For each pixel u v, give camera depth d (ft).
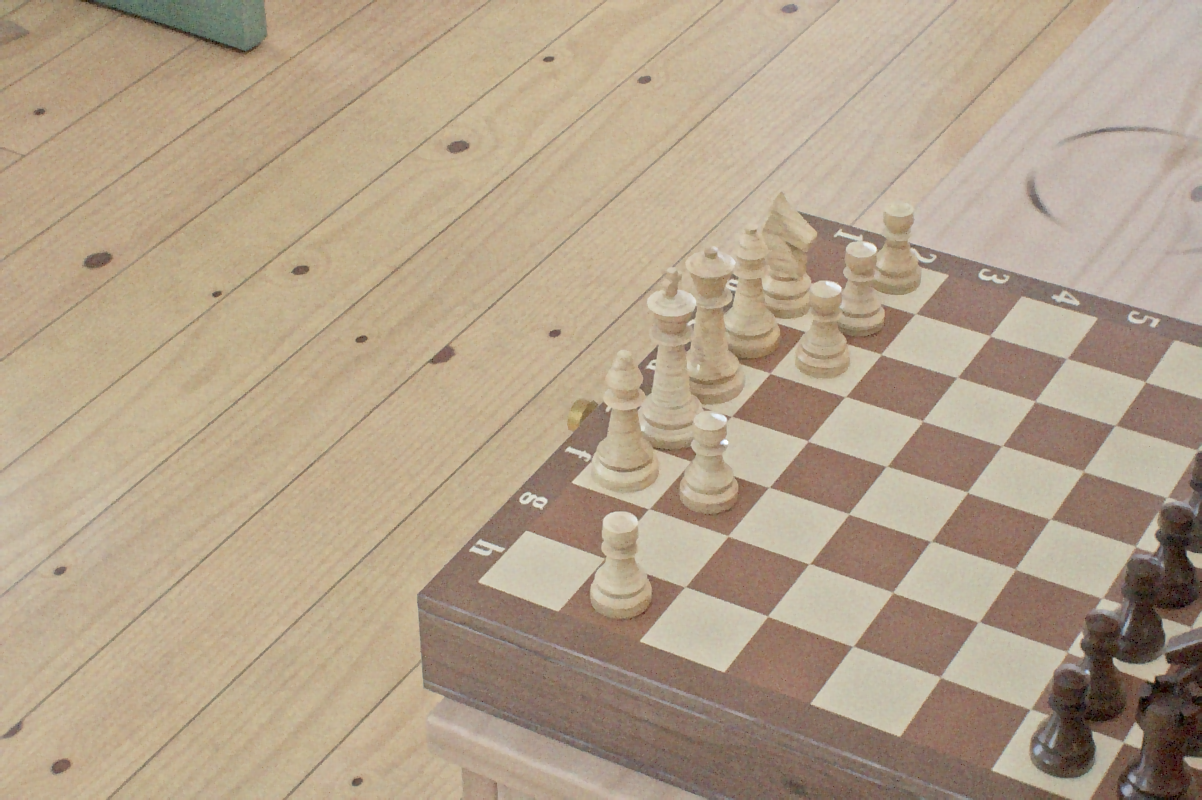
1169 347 4.004
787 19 10.092
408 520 7.649
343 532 7.608
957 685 3.399
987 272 4.175
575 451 3.810
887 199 9.036
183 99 9.647
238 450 7.929
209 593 7.395
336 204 9.049
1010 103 9.556
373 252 8.803
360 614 7.316
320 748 6.886
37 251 8.831
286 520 7.655
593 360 8.286
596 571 3.592
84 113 9.573
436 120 9.503
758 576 3.580
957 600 3.535
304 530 7.617
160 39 10.019
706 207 9.007
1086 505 3.696
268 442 7.960
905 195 9.056
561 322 8.458
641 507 3.704
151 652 7.197
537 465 7.853
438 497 7.734
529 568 3.599
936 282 4.154
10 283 8.676
